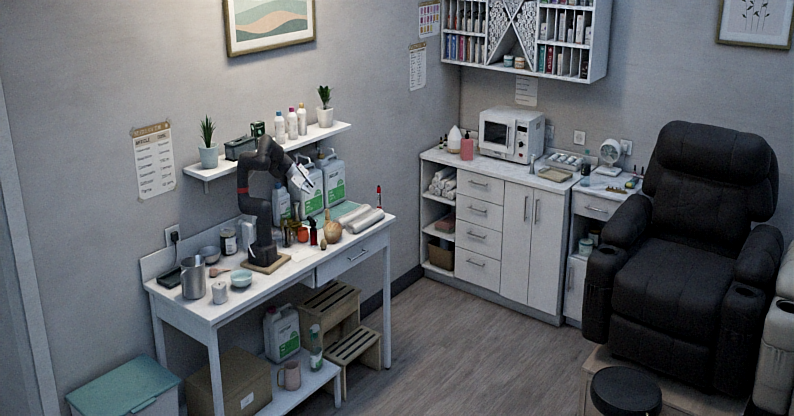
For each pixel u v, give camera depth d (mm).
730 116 4218
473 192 4883
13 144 2708
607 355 3882
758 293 3296
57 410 3054
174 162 3343
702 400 3518
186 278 3128
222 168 3377
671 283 3454
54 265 2935
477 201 4879
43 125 2791
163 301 3269
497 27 4764
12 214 2742
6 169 2693
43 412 3005
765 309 3387
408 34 4732
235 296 3188
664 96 4441
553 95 4935
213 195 3578
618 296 3577
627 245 3743
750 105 4132
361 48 4347
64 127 2864
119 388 3105
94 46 2909
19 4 2635
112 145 3058
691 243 3877
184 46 3273
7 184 2706
